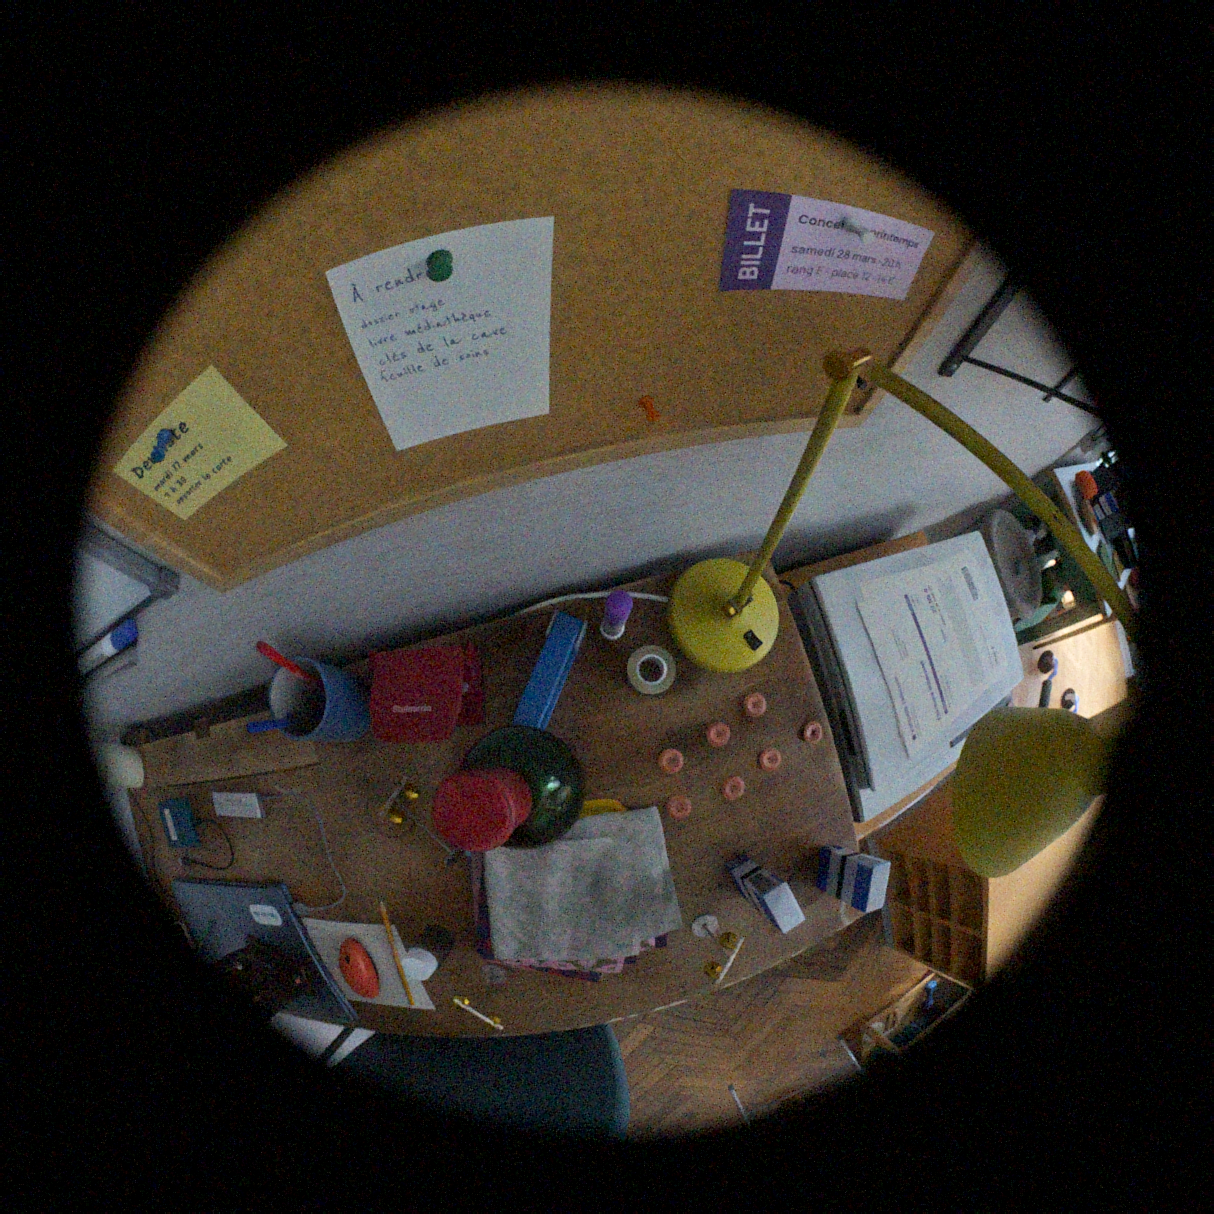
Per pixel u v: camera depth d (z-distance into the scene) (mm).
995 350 191
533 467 225
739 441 290
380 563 297
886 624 464
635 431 228
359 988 282
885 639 459
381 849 372
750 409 232
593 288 128
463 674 381
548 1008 326
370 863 365
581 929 349
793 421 246
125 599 150
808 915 369
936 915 690
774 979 917
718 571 455
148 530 120
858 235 96
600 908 357
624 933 350
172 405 81
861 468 390
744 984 915
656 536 421
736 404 224
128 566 129
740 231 107
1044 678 1250
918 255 106
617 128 60
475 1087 209
